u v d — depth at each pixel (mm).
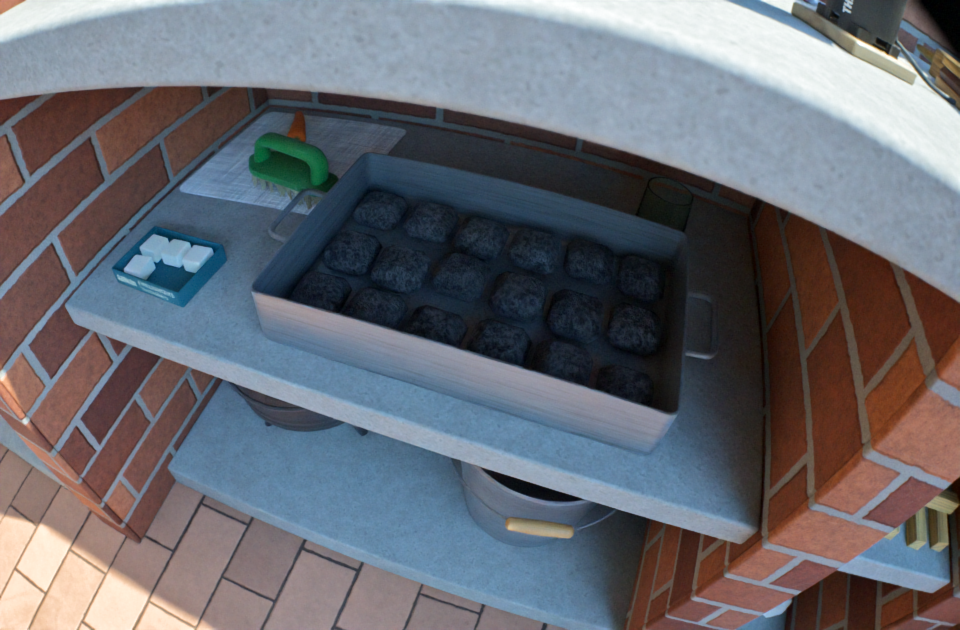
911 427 279
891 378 302
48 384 641
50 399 652
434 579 894
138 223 729
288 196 746
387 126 874
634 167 802
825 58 202
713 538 595
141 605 883
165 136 710
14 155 464
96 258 668
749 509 486
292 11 205
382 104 871
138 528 936
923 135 161
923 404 261
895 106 179
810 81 163
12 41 245
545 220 680
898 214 168
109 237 679
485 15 185
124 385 811
